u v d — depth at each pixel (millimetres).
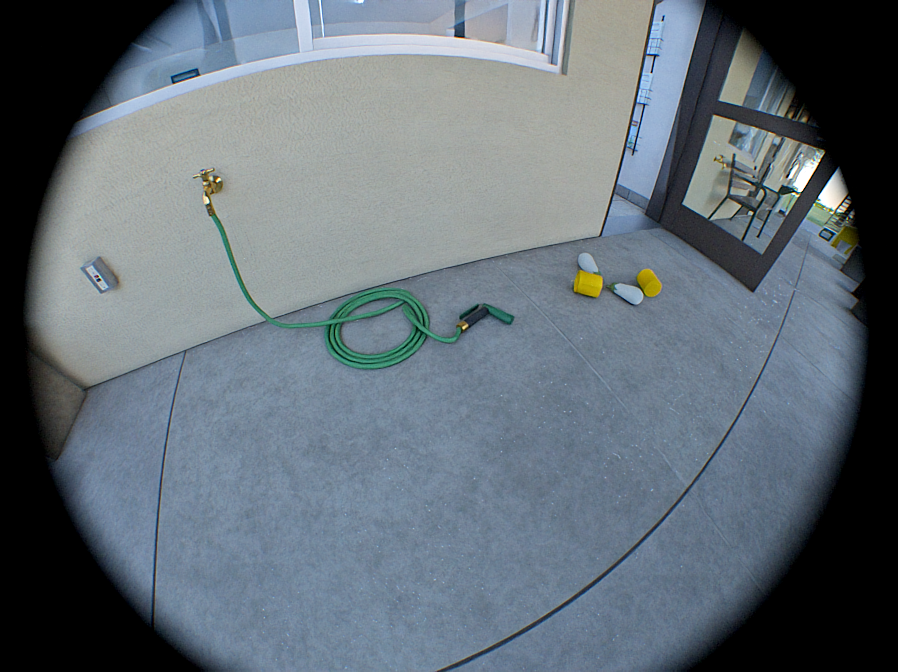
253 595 360
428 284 1135
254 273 844
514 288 1122
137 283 609
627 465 599
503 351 891
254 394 748
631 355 870
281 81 499
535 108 844
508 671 289
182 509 458
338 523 516
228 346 884
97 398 636
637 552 434
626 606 351
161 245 598
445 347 902
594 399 754
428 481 604
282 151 637
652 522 479
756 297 1180
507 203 1117
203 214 626
